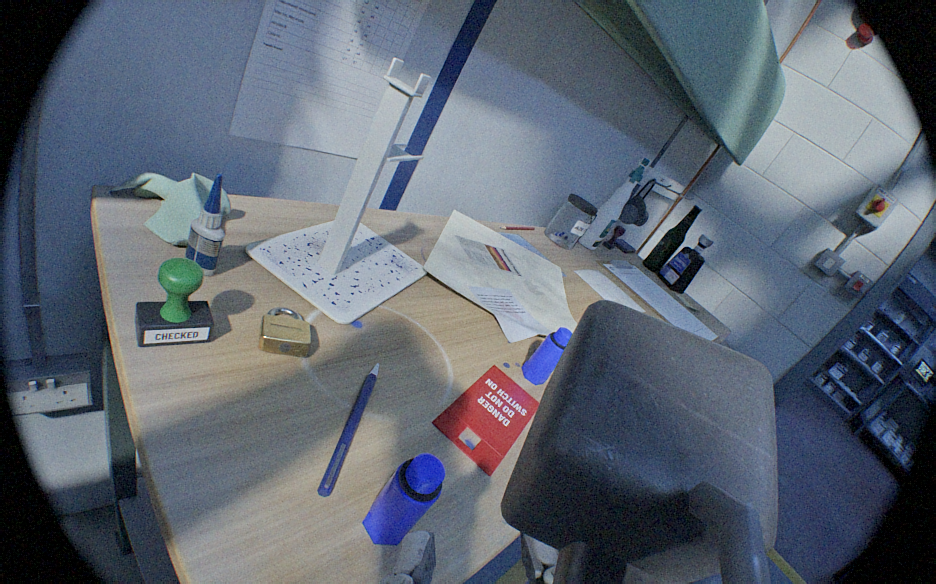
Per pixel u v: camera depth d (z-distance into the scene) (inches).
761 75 48.48
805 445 126.42
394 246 22.43
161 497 8.34
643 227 71.67
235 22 16.84
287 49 19.05
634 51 34.71
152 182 14.94
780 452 111.88
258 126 20.75
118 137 16.73
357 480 11.20
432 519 11.33
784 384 65.11
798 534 81.56
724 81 42.02
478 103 29.28
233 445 10.21
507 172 36.87
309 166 24.34
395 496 9.18
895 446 163.45
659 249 48.36
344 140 24.59
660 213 72.52
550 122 35.85
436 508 11.67
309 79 20.77
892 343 172.45
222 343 12.52
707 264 73.15
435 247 25.46
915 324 164.71
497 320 22.06
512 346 20.71
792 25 55.00
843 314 59.55
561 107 35.37
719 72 39.64
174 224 14.86
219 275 14.74
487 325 21.15
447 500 12.06
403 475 9.28
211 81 17.88
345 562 9.30
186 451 9.45
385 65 22.93
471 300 22.43
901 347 161.69
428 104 26.58
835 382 180.62
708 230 72.72
